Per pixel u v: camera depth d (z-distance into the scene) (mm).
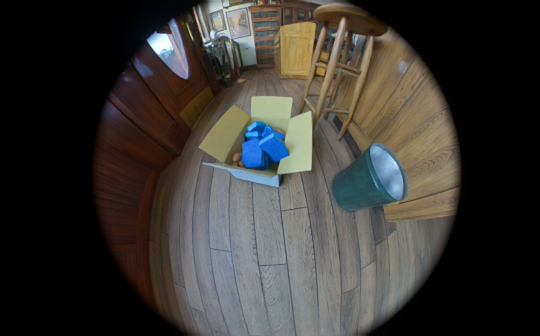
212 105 1007
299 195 469
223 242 374
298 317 171
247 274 304
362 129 420
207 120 828
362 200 275
